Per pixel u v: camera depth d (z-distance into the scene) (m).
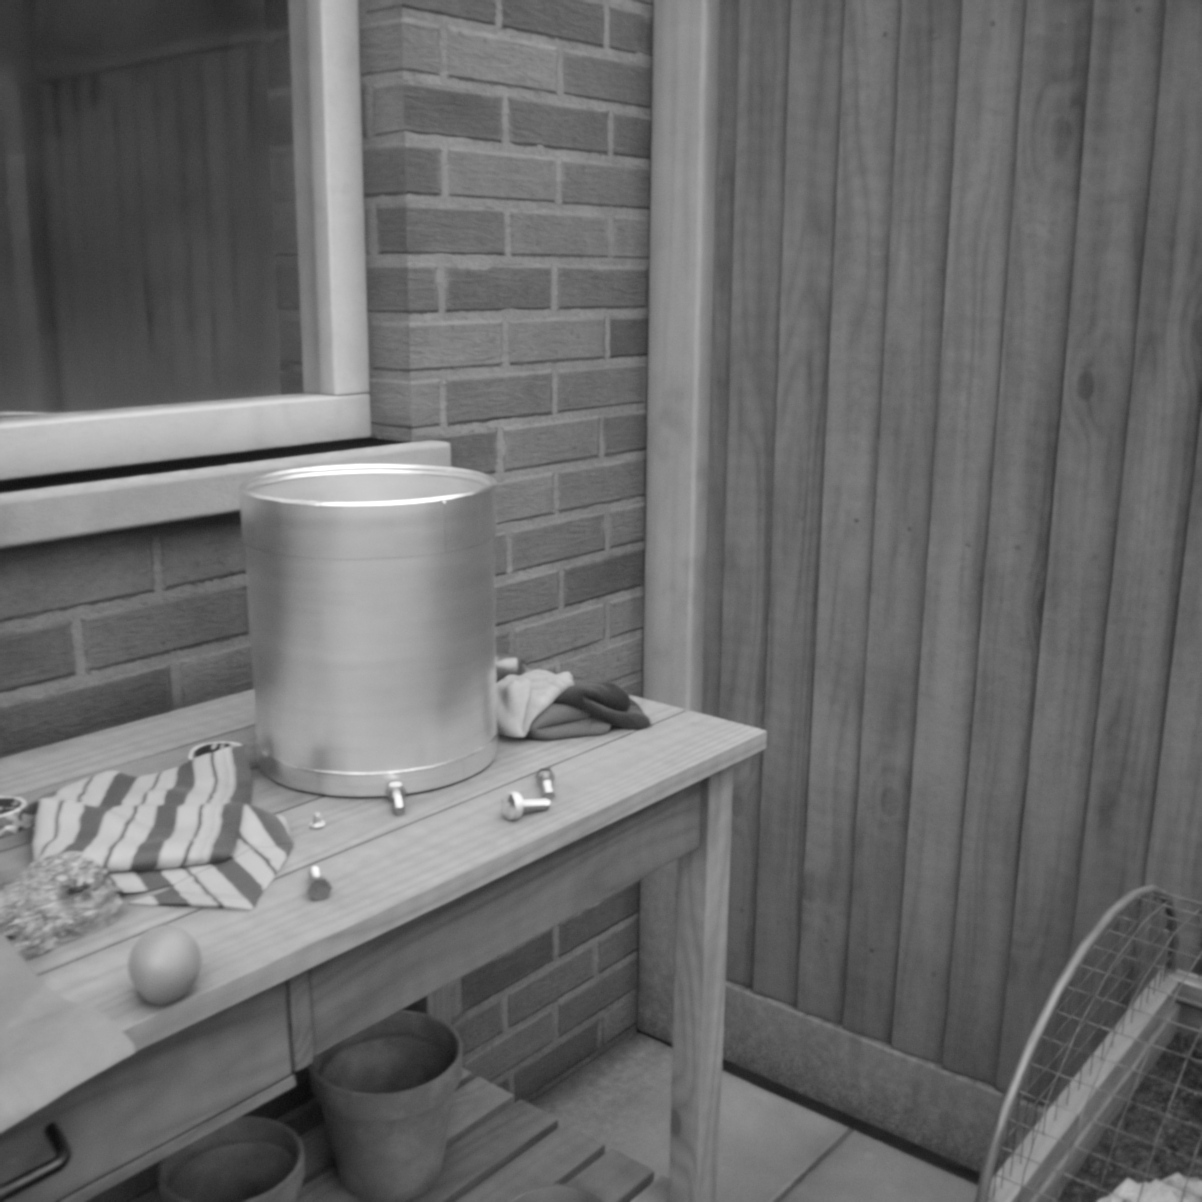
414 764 1.245
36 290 2.807
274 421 1.648
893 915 2.021
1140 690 1.707
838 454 1.929
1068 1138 1.351
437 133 1.673
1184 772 1.687
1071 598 1.743
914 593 1.897
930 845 1.952
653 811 1.367
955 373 1.788
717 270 2.009
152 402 2.652
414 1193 1.597
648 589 2.165
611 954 2.277
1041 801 1.822
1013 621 1.803
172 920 1.006
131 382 2.690
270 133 1.799
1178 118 1.545
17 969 0.895
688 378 2.035
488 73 1.723
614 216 1.966
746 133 1.927
